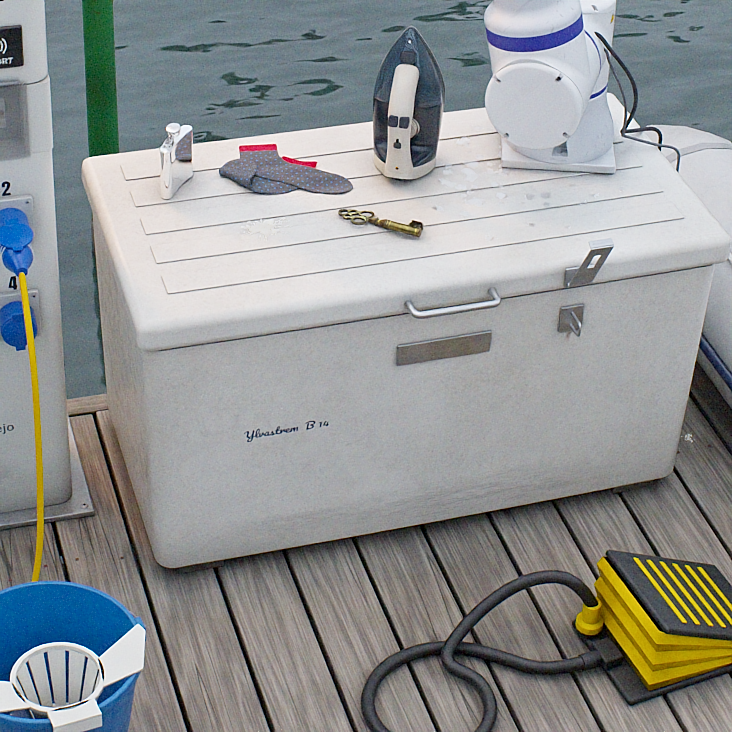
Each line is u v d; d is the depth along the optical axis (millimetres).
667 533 3323
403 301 2999
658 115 5523
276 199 3193
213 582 3188
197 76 5645
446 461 3221
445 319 3058
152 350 2908
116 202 3175
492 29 3031
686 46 5904
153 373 2950
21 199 2993
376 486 3203
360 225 3132
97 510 3335
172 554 3150
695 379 3711
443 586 3196
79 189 5087
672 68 5775
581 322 3140
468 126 3421
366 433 3135
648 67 5776
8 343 3064
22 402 3196
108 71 4563
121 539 3273
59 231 4909
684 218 3182
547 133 3058
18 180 2987
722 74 5752
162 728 2900
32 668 2691
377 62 5752
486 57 5800
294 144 3349
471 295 3033
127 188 3214
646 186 3261
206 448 3052
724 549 3290
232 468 3089
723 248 3142
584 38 3058
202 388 2986
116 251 3056
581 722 2934
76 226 4932
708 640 2969
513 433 3233
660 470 3389
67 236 4890
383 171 3262
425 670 3025
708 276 3182
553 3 3002
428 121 3230
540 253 3080
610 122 3328
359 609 3142
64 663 2710
